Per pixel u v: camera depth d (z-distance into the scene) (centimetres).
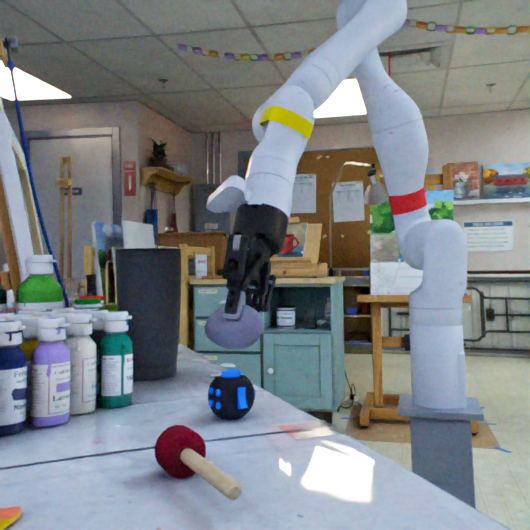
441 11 377.5
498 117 624.5
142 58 448.2
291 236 362.0
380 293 361.3
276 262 355.4
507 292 613.4
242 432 56.4
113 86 517.5
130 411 66.0
